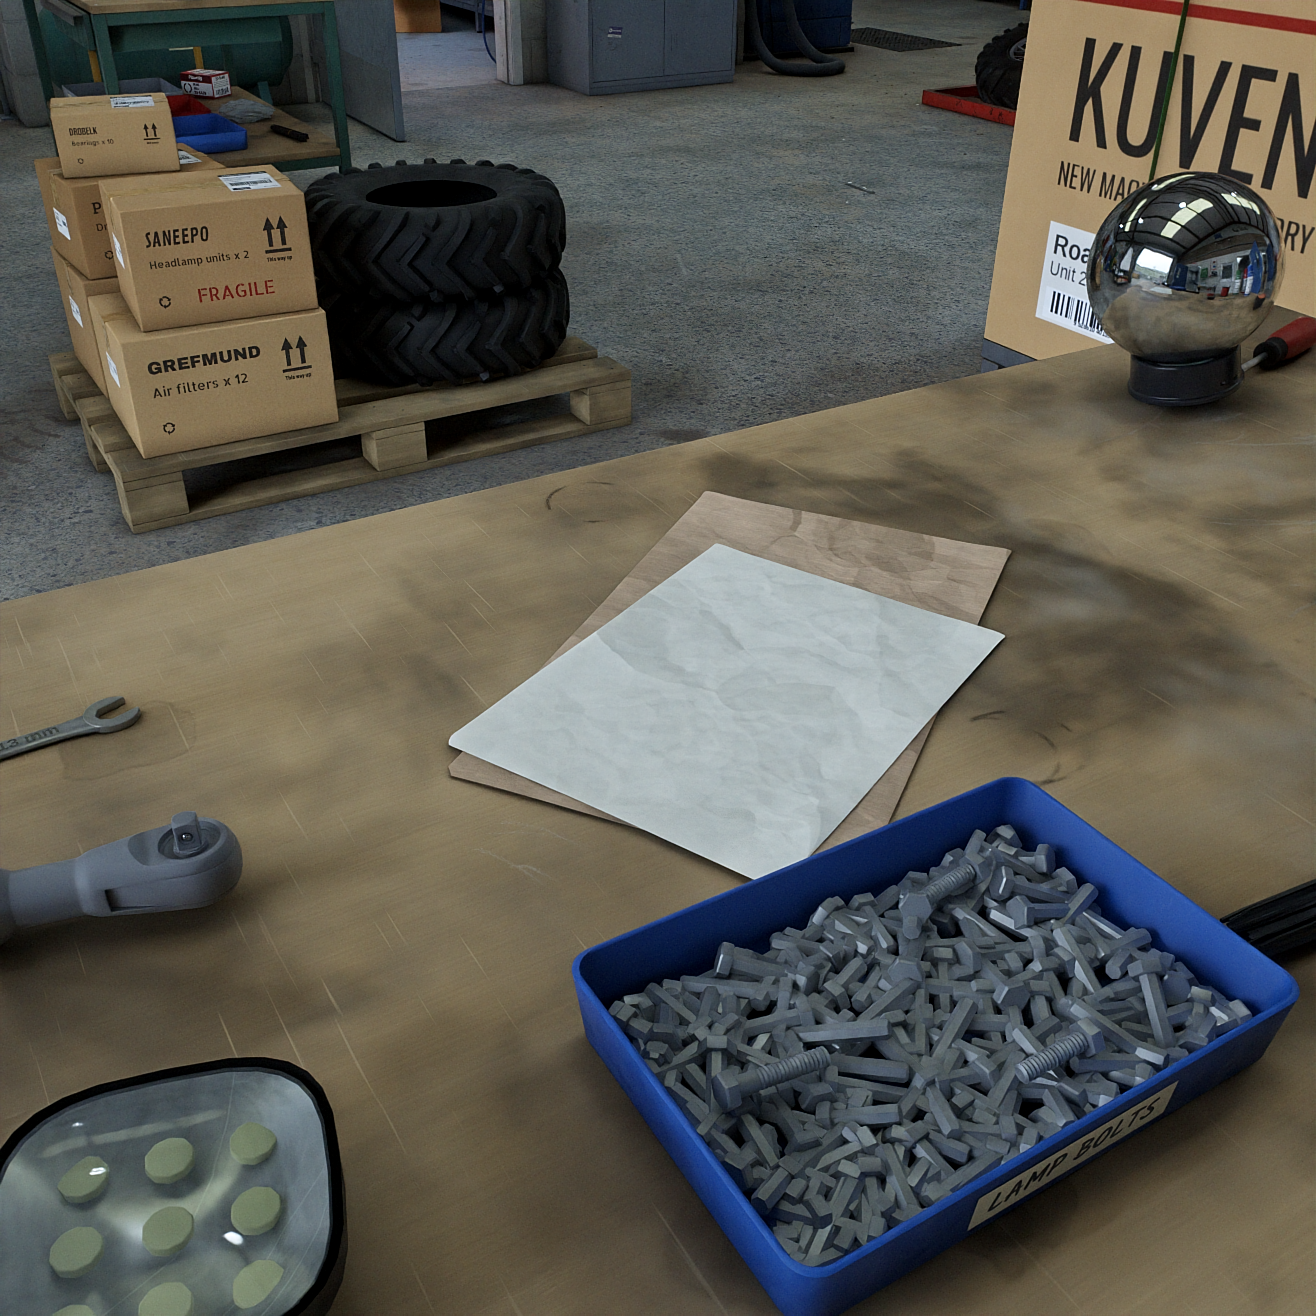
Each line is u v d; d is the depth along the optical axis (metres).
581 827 0.649
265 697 0.740
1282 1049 0.537
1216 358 1.090
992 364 3.497
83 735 0.708
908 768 0.689
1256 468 1.013
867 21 9.663
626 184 5.429
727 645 0.785
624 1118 0.505
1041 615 0.825
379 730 0.715
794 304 4.142
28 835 0.639
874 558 0.880
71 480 3.016
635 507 0.945
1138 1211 0.474
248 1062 0.466
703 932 0.553
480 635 0.798
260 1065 0.467
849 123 6.530
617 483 0.978
